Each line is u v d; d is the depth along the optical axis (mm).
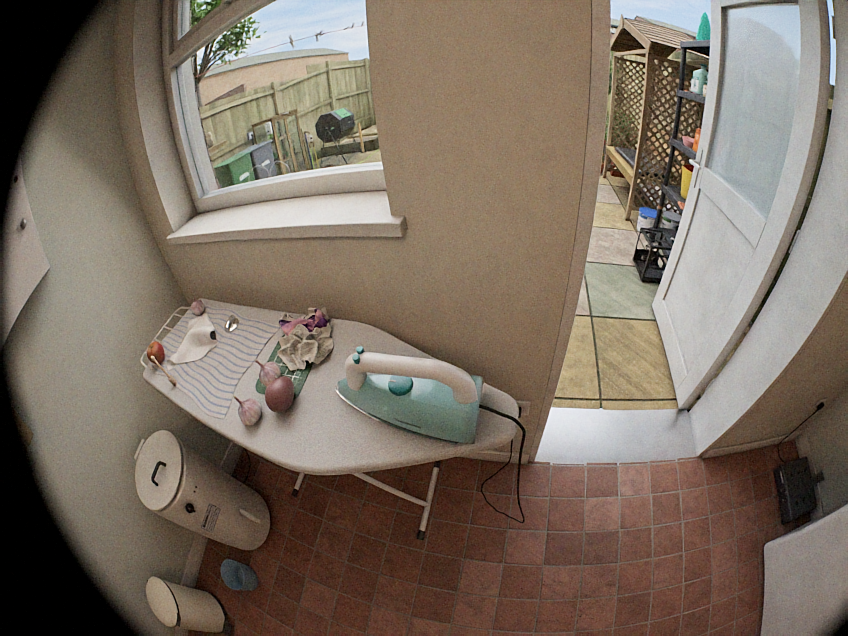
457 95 418
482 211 547
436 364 432
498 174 498
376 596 765
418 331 779
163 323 793
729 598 541
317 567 820
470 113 436
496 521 1054
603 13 296
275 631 495
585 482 1162
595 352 1725
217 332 669
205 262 749
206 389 525
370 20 336
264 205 707
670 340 1614
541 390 874
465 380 440
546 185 498
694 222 1401
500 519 1060
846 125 316
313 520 993
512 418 501
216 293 843
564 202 513
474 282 653
